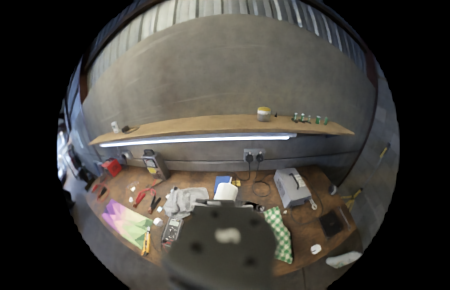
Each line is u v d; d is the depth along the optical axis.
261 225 0.051
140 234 0.302
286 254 0.239
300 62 0.364
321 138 0.620
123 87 0.417
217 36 0.325
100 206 0.309
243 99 0.516
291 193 0.457
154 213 0.449
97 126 0.558
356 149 0.665
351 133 0.330
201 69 0.428
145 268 0.346
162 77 0.432
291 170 0.609
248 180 0.706
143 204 0.485
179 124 0.451
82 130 0.548
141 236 0.294
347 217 0.253
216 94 0.504
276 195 0.570
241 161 0.760
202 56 0.388
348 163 0.796
